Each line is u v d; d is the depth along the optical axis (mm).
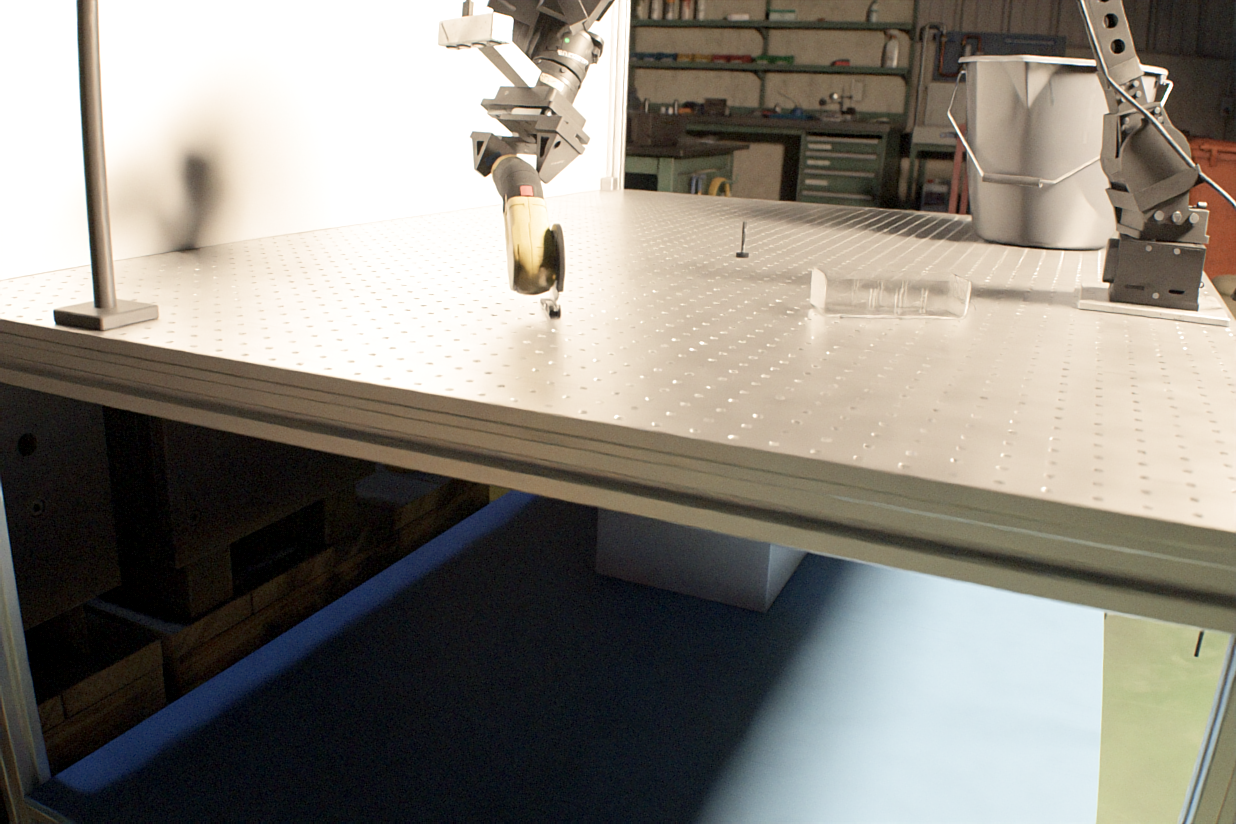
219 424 798
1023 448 630
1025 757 1210
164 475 1532
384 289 1046
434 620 1478
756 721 1267
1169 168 1046
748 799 1124
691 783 1147
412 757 1173
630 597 1567
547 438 668
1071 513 545
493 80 1806
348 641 1413
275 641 1405
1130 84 1052
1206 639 1971
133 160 1151
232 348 791
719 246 1456
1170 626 2024
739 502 645
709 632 1473
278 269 1133
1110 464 606
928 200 7287
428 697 1290
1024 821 1096
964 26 7418
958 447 628
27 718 1057
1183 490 567
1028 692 1349
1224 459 622
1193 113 6789
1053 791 1146
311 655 1375
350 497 1965
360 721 1236
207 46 1222
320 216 1451
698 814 1097
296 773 1135
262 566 1831
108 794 1075
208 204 1263
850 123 7055
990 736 1251
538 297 1038
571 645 1424
